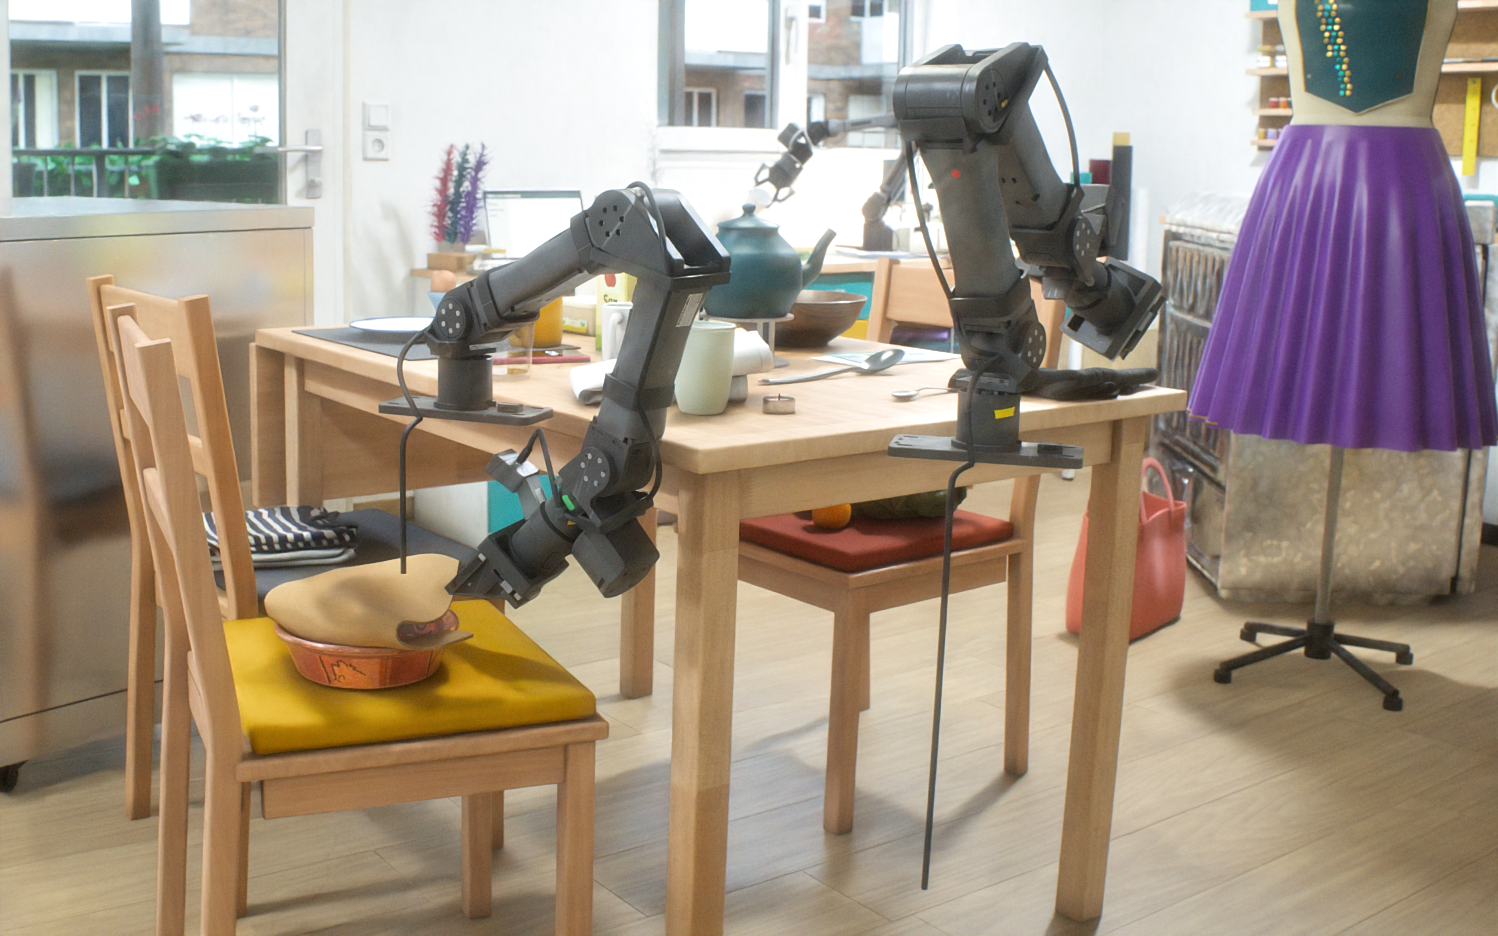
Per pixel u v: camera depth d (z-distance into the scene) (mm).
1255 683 3031
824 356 2280
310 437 2554
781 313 2146
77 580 2480
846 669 2324
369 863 2262
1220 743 2715
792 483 1694
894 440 1553
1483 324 2852
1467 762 2592
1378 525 3511
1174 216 4082
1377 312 2796
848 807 2367
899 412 1787
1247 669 3118
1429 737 2716
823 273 4534
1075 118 5679
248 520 2294
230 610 2041
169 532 1528
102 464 2492
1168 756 2660
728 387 1760
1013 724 2579
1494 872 2170
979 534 2456
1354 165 2834
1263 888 2151
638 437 1542
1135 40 5579
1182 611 3535
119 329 1822
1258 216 2993
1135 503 1997
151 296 2081
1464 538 3486
